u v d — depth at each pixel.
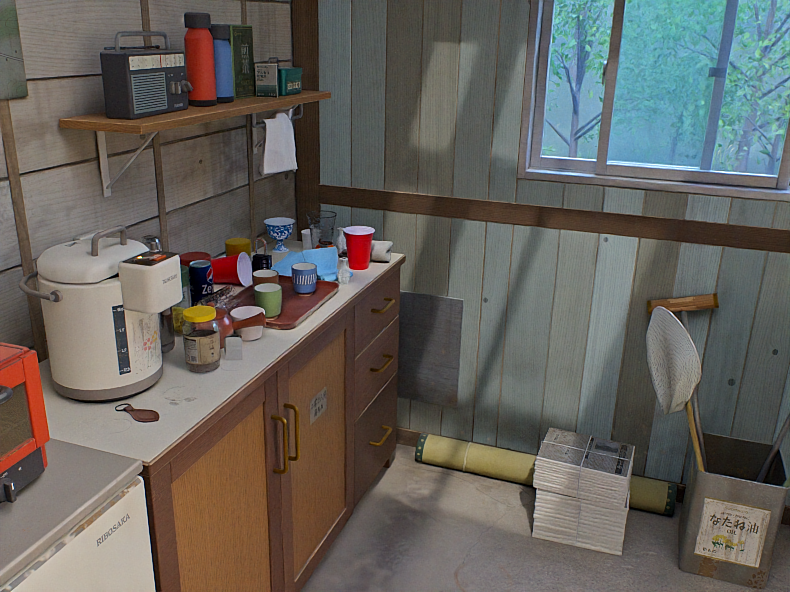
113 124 1.516
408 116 2.419
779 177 2.132
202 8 1.989
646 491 2.432
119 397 1.447
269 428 1.680
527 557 2.243
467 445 2.648
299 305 1.944
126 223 1.817
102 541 1.112
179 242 2.033
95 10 1.626
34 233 1.549
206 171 2.109
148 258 1.342
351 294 2.046
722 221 2.195
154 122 1.532
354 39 2.401
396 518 2.406
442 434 2.756
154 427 1.358
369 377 2.280
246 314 1.776
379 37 2.371
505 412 2.637
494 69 2.281
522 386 2.583
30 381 1.060
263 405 1.648
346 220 2.614
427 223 2.513
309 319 1.867
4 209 1.469
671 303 2.275
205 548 1.496
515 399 2.608
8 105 1.440
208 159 2.110
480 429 2.694
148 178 1.873
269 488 1.722
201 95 1.812
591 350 2.456
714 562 2.152
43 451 1.120
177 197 1.997
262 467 1.688
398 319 2.478
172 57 1.670
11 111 1.454
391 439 2.588
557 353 2.500
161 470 1.302
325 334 1.911
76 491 1.102
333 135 2.530
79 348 1.384
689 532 2.150
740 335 2.279
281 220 2.433
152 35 1.637
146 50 1.618
